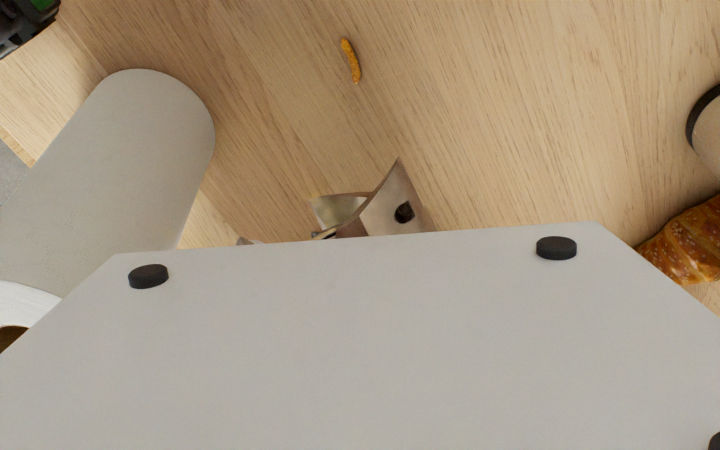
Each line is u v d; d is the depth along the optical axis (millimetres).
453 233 94
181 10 396
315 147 474
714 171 419
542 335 60
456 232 95
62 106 446
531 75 430
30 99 441
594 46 413
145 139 365
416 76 431
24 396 55
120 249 302
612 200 510
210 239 542
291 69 428
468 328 63
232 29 406
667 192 503
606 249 82
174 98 414
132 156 348
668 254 509
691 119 442
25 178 326
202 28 405
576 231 91
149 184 346
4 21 335
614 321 62
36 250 269
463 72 429
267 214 522
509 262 81
